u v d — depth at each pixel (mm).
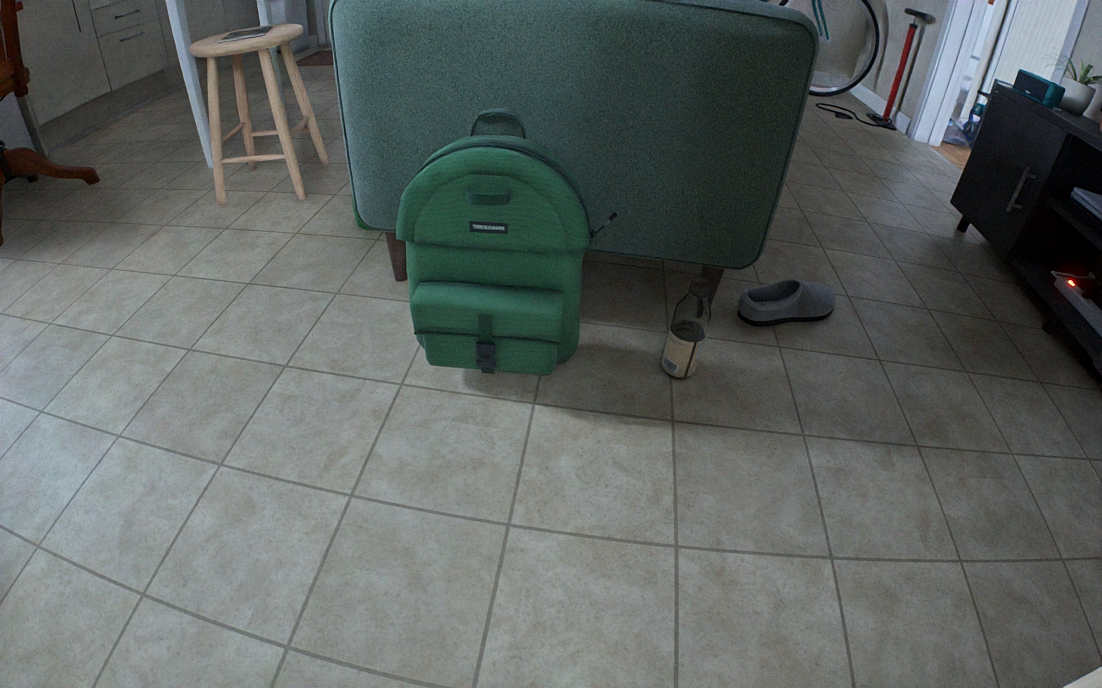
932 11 2051
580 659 560
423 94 803
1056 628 529
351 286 1108
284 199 1435
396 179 910
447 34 736
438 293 799
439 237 768
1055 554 621
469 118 821
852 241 1369
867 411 871
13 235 1309
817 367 958
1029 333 1077
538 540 682
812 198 1577
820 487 747
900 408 876
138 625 536
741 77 711
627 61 727
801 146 1986
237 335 974
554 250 769
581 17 696
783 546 673
